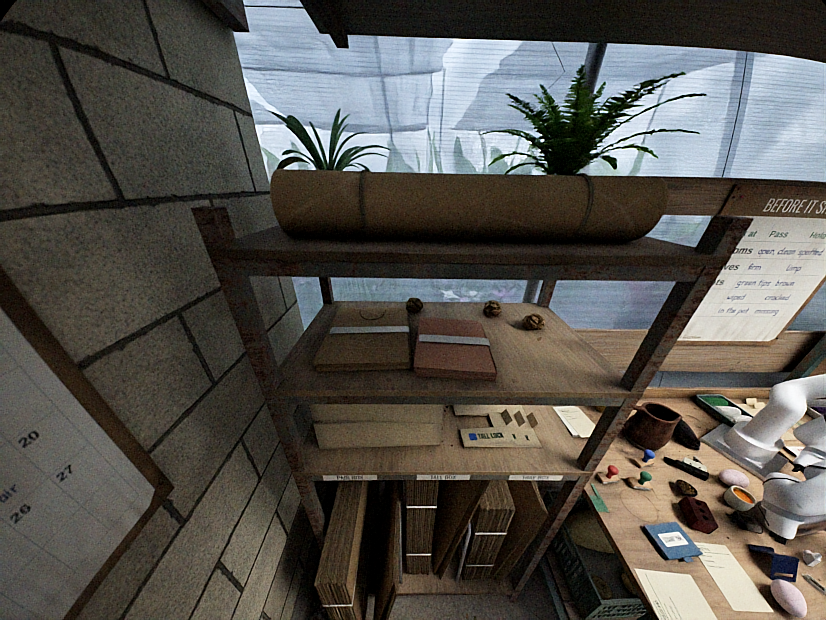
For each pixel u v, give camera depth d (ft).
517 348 2.422
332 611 2.886
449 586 4.069
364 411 2.371
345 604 2.789
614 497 2.873
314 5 1.569
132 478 1.395
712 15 1.661
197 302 1.840
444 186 1.451
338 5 1.675
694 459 3.232
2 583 0.896
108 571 1.283
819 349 3.747
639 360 1.870
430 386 1.945
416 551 3.755
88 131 1.215
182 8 1.700
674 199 2.904
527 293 3.535
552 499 4.157
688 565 2.375
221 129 2.066
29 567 0.988
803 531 2.431
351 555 2.751
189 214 1.772
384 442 2.595
